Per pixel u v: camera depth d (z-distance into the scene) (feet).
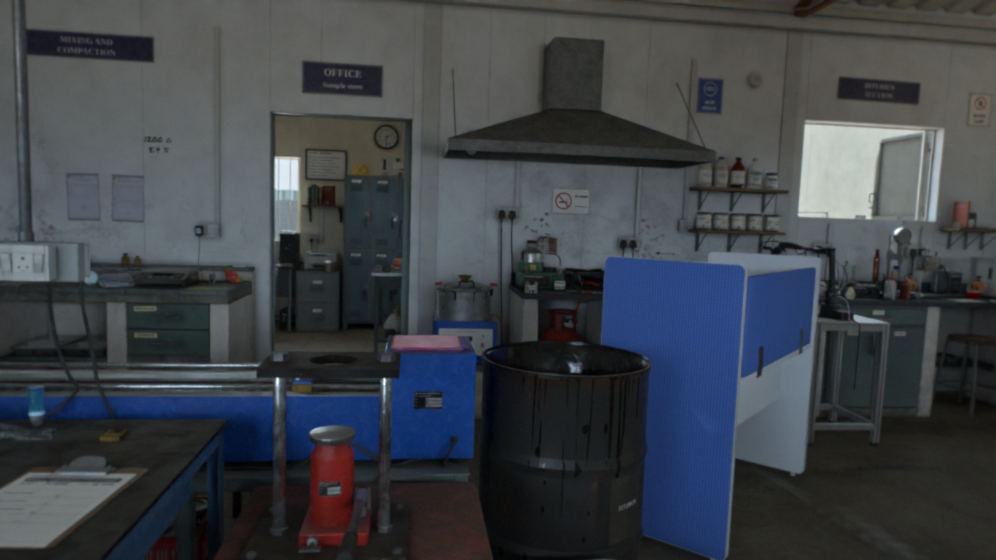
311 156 25.872
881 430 14.706
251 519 5.057
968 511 10.536
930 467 12.471
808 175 25.446
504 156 15.993
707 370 8.516
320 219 26.119
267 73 15.140
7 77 14.471
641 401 6.926
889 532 9.700
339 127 25.926
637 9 15.805
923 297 16.336
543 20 15.809
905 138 18.574
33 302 14.165
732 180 16.389
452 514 5.260
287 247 24.515
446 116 15.741
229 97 15.087
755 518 10.015
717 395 8.452
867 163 22.138
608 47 16.068
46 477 4.246
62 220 14.893
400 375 6.335
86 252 5.688
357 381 6.441
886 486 11.460
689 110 16.459
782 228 17.062
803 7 16.063
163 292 13.067
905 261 17.621
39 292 12.855
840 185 23.518
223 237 15.367
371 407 6.329
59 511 3.781
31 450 4.735
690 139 16.499
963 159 17.546
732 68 16.510
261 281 15.571
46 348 13.245
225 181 15.253
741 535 9.445
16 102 5.337
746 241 17.000
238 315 14.127
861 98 17.000
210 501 5.609
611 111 16.230
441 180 15.872
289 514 5.047
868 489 11.298
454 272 16.127
